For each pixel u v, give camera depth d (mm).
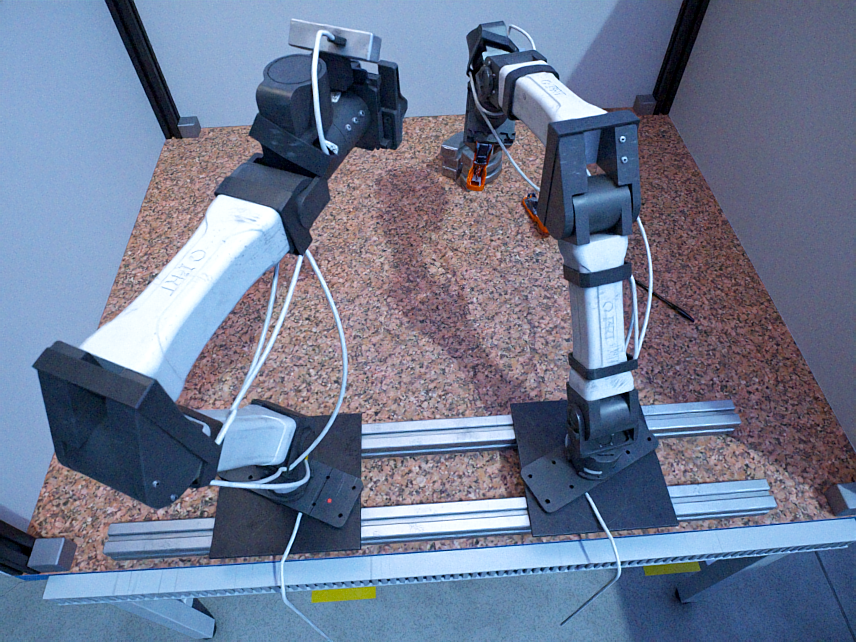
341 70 558
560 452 789
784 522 780
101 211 1036
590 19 1215
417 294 1039
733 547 764
